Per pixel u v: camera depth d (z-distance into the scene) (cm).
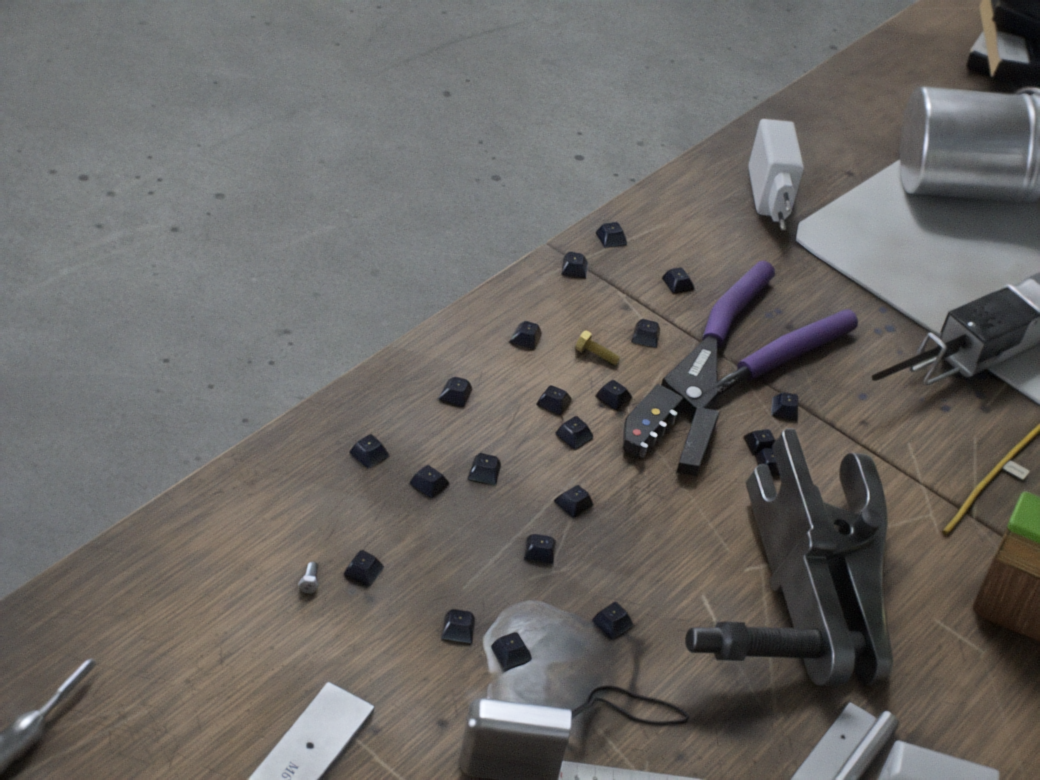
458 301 130.0
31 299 256.5
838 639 107.4
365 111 297.6
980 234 142.8
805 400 127.2
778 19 333.7
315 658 106.3
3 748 97.5
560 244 135.9
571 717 101.5
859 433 125.5
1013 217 145.0
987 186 141.4
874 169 147.8
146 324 255.7
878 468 123.3
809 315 133.7
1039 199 144.1
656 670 108.7
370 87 302.5
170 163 281.9
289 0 318.2
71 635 105.2
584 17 325.9
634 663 108.9
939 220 143.4
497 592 111.5
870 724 107.6
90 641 105.1
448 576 111.9
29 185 274.1
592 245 136.3
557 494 117.9
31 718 98.9
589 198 288.5
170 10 311.6
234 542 111.7
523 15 323.8
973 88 158.4
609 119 304.4
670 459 121.4
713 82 316.2
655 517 117.5
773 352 127.9
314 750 101.0
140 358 250.8
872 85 156.7
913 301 135.8
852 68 158.2
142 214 272.4
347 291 265.8
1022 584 111.7
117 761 99.6
